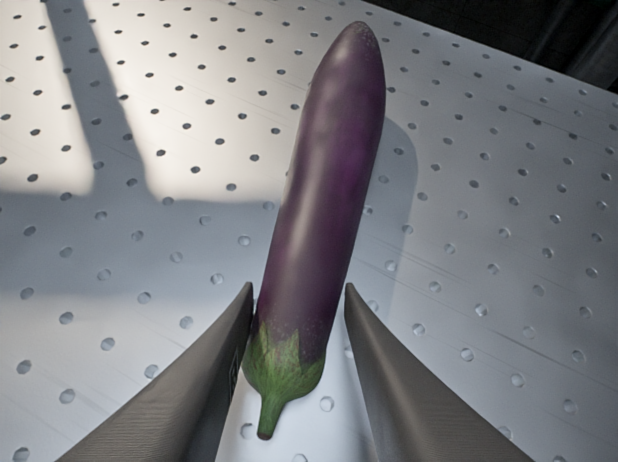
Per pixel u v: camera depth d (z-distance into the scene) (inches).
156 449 2.60
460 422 2.92
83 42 11.03
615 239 8.87
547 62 40.84
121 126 9.56
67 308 7.28
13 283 7.44
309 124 7.99
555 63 40.52
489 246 8.55
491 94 11.05
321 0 12.81
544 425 6.81
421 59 11.62
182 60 10.90
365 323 4.82
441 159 9.71
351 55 8.55
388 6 44.65
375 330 4.59
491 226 8.82
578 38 37.77
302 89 10.63
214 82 10.54
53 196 8.46
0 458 6.03
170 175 8.93
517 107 10.85
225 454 6.28
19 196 8.40
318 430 6.55
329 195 7.02
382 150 9.73
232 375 4.41
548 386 7.14
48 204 8.35
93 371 6.77
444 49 11.94
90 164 8.94
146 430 2.77
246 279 7.80
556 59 40.18
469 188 9.31
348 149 7.56
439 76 11.28
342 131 7.71
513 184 9.47
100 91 10.11
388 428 3.24
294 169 7.59
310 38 11.76
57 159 8.95
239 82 10.61
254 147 9.50
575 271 8.38
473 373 7.18
